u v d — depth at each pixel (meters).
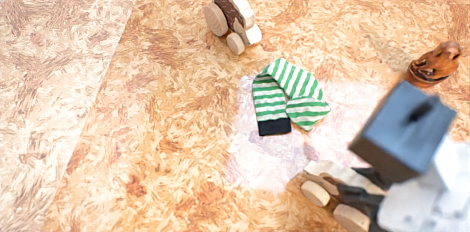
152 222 0.355
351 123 0.424
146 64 0.469
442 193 0.186
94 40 0.492
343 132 0.417
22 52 0.477
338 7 0.538
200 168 0.388
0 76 0.454
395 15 0.530
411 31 0.512
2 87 0.445
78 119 0.421
